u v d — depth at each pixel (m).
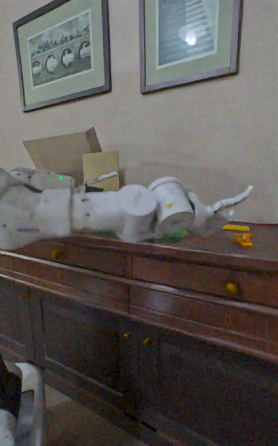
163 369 0.800
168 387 0.796
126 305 0.747
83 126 1.304
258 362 0.635
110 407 0.950
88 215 0.400
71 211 0.394
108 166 0.848
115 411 0.945
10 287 1.169
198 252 0.580
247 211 0.968
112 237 0.725
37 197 0.394
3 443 0.515
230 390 0.688
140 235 0.463
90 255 0.797
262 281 0.547
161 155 1.111
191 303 0.643
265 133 0.894
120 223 0.424
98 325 0.914
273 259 0.503
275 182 0.903
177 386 0.776
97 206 0.404
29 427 0.737
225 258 0.550
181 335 0.737
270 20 0.836
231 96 0.930
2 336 1.287
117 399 0.923
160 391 0.823
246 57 0.886
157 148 1.115
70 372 1.042
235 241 0.654
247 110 0.911
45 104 1.384
